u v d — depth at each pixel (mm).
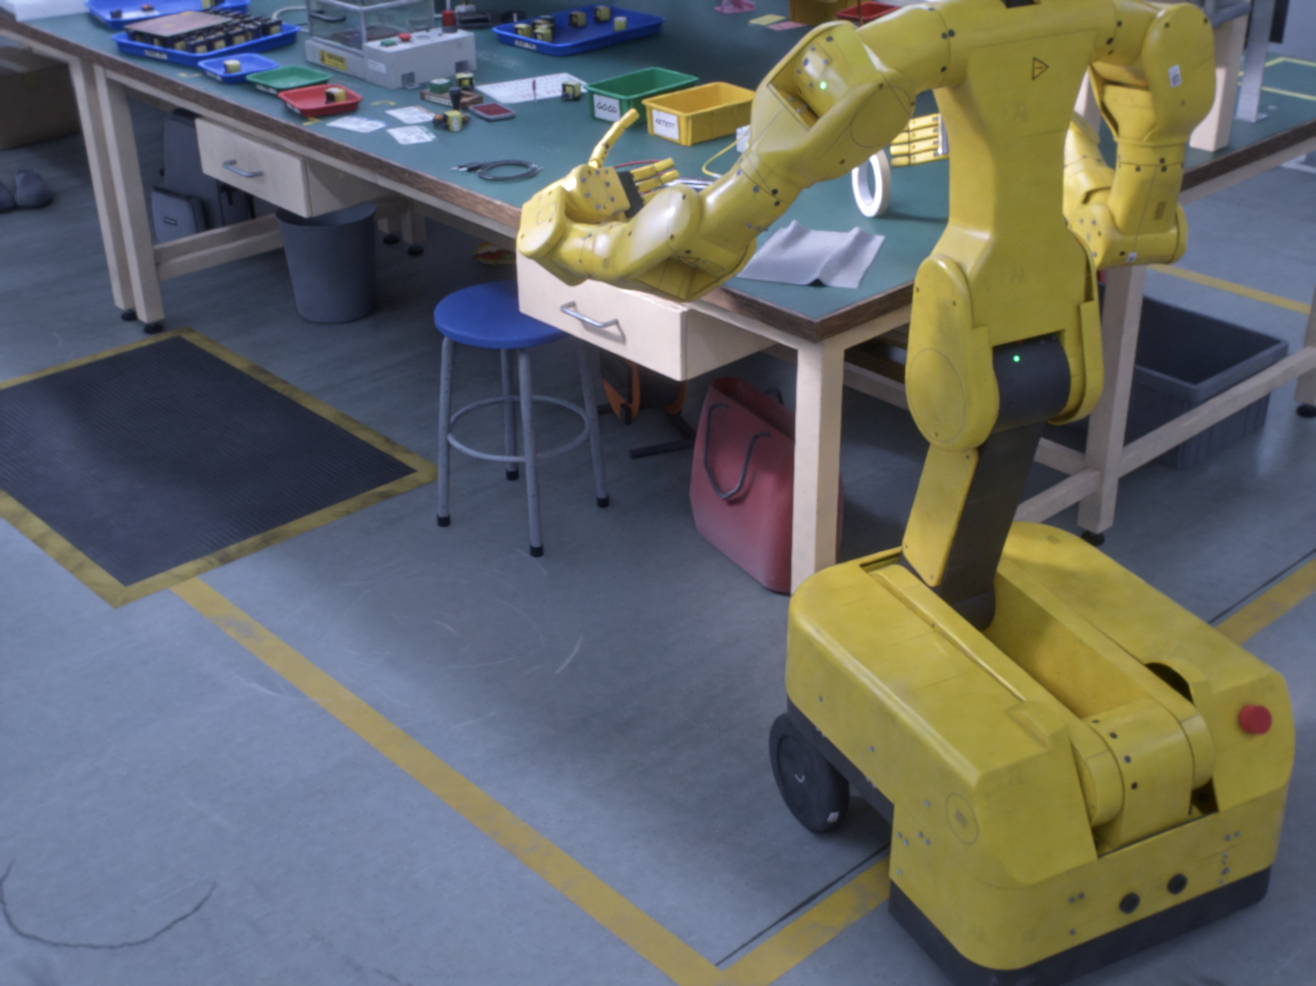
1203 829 2232
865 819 2606
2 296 4573
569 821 2612
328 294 4328
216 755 2774
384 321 4384
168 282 4649
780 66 2047
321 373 4103
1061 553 2560
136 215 4179
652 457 3685
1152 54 2128
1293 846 2540
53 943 2400
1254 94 3214
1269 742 2270
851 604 2442
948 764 2130
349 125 3311
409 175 3073
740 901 2449
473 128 3289
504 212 2892
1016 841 2108
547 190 2400
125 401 3968
